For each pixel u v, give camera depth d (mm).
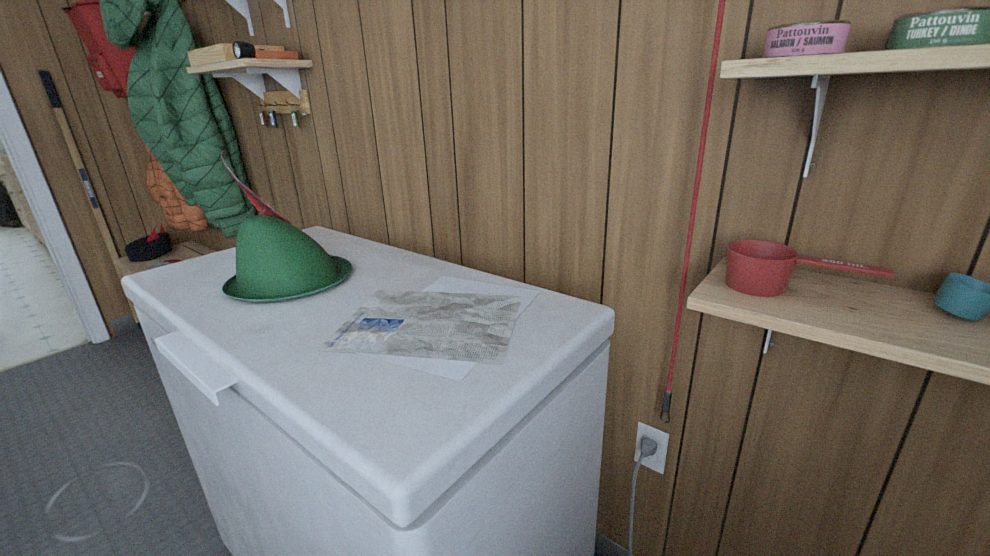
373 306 787
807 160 641
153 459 1613
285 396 559
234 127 1791
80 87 2159
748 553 917
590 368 718
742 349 794
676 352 877
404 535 455
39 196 2122
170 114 1564
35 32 2009
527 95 907
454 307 770
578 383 693
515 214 1023
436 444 474
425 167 1163
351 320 741
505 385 564
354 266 977
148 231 2493
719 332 811
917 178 583
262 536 883
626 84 777
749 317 581
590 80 815
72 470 1577
